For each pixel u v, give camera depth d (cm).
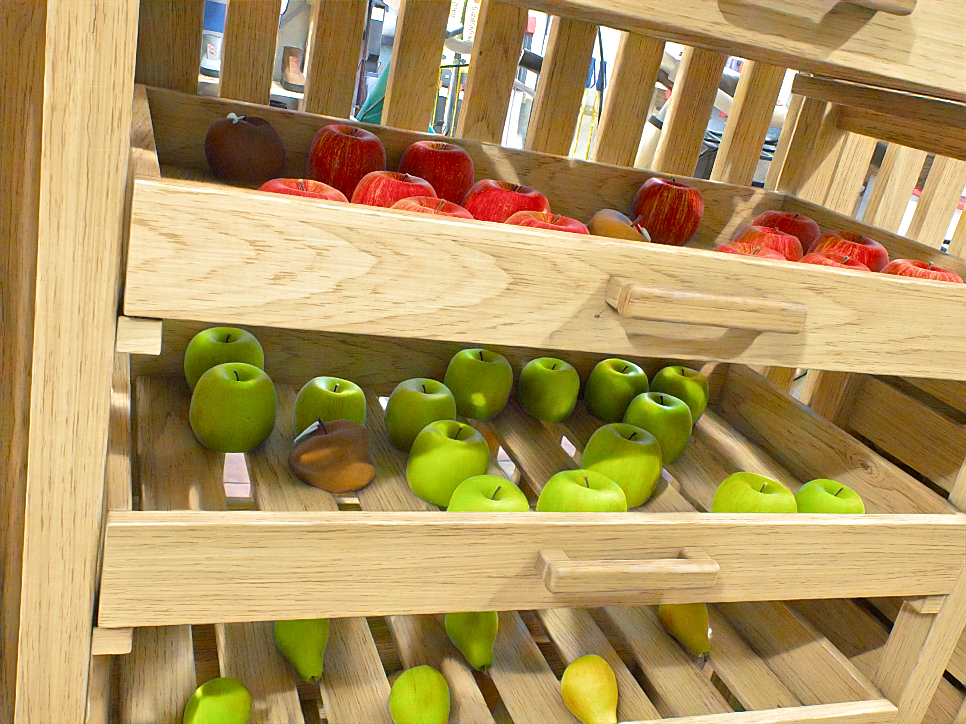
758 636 105.9
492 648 92.2
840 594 79.7
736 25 55.8
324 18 89.9
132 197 48.5
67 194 47.6
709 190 103.0
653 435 93.5
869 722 88.3
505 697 89.0
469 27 457.1
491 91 98.1
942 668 89.5
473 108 98.2
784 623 102.2
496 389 95.0
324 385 83.1
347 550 61.2
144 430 79.8
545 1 60.8
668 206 93.8
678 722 80.6
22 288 87.8
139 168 50.6
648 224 94.8
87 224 48.4
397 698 80.5
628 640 101.5
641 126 105.4
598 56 488.4
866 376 112.6
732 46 69.0
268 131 81.3
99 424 52.8
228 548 58.2
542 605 68.9
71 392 51.6
